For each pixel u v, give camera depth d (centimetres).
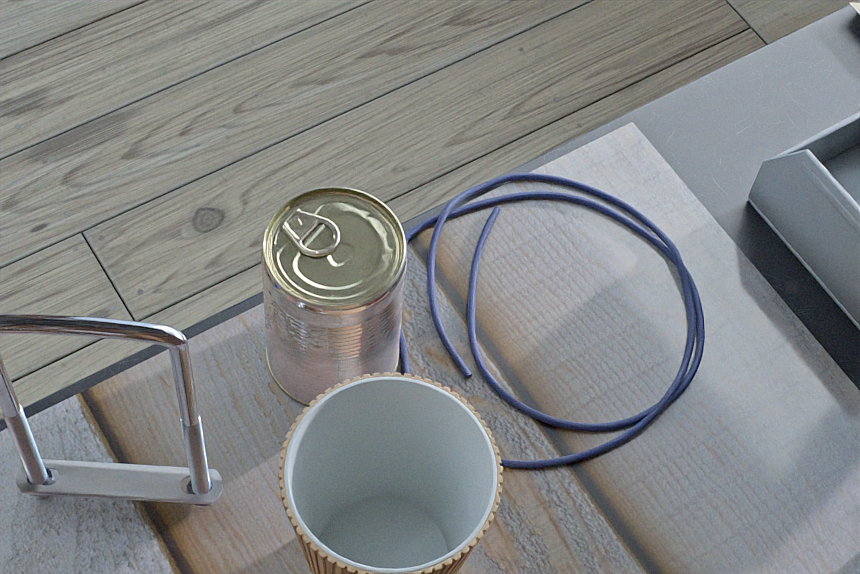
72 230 175.0
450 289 86.5
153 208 177.3
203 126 184.0
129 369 82.5
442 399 70.8
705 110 95.0
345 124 185.6
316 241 75.0
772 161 87.2
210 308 170.6
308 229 75.1
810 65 97.5
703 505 80.4
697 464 81.7
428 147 184.5
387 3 196.4
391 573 65.7
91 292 170.7
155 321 169.3
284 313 74.7
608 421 82.7
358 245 75.0
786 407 83.9
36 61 187.7
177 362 64.7
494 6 197.3
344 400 71.0
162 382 82.3
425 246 88.0
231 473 79.7
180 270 173.1
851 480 81.8
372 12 195.4
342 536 77.8
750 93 95.9
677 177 91.8
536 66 192.4
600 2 198.8
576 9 197.9
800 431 83.1
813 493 81.2
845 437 83.1
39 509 78.0
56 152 180.6
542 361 84.4
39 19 191.3
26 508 77.9
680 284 87.7
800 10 200.3
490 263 87.6
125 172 179.7
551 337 85.3
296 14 194.4
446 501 76.3
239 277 173.0
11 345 166.5
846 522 80.4
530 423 82.3
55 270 171.9
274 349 79.6
